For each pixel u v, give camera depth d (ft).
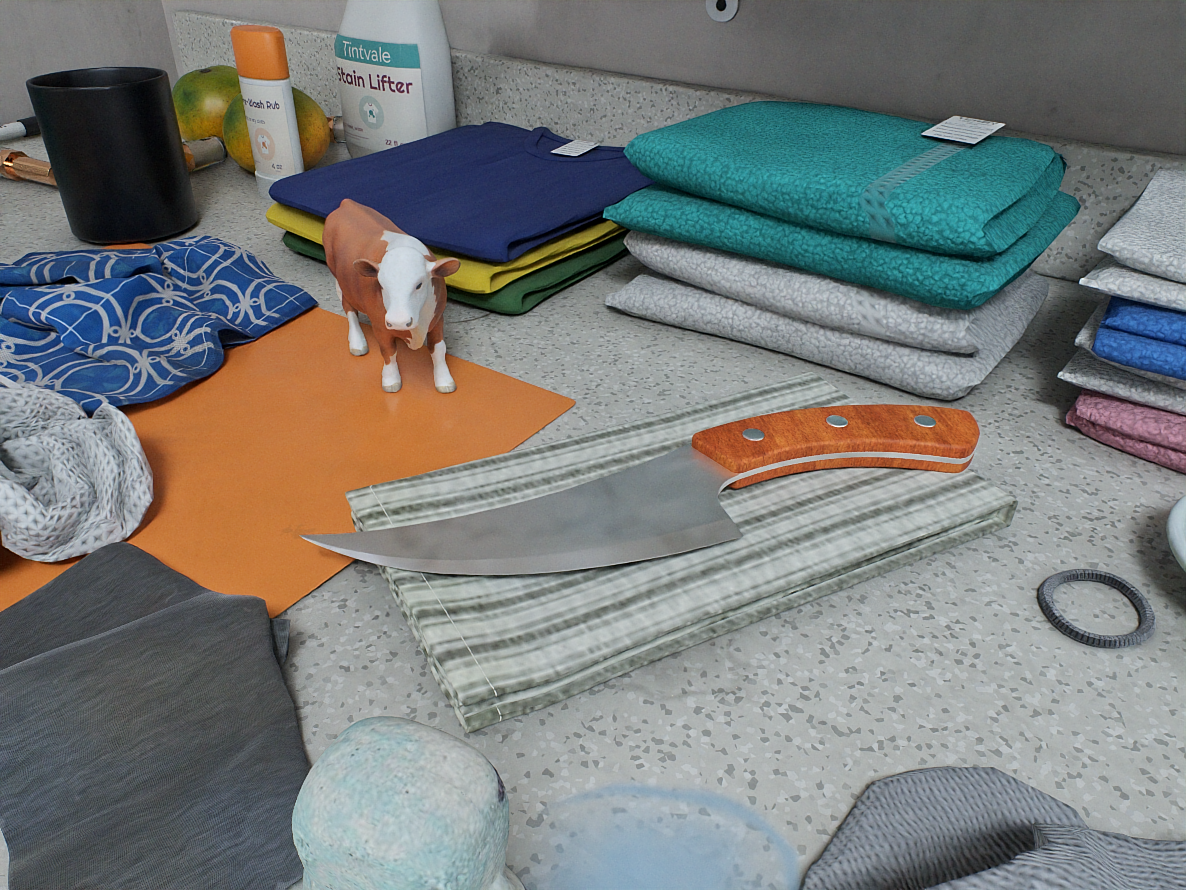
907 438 1.179
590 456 1.216
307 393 1.426
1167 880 0.711
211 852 0.751
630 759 0.861
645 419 1.304
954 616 1.028
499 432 1.341
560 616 0.955
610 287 1.803
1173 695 0.934
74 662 0.841
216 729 0.855
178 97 2.478
